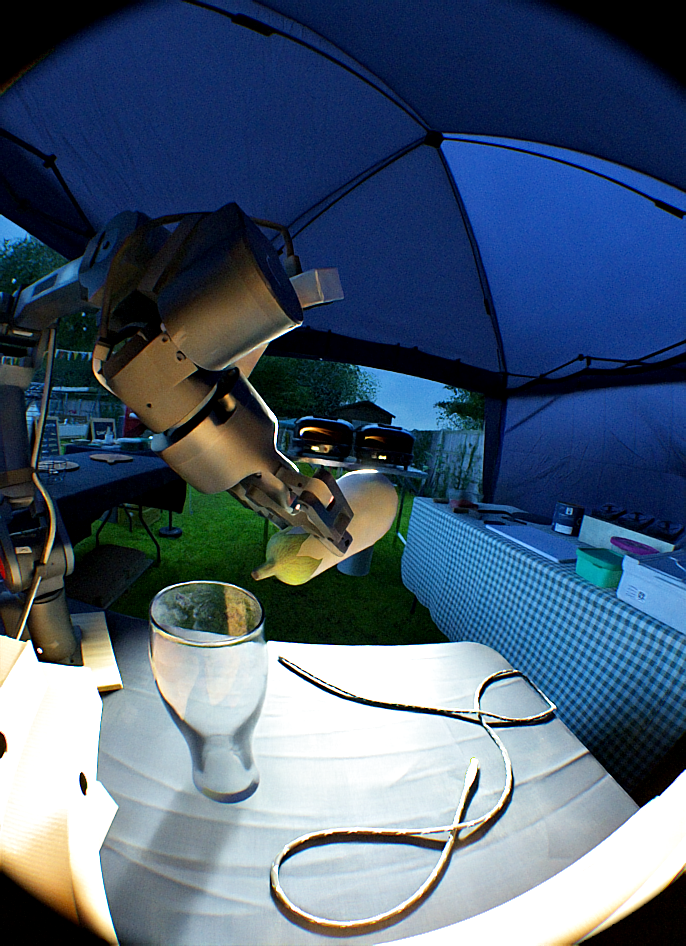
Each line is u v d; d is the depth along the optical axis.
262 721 0.257
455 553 1.393
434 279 1.955
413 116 0.794
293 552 0.253
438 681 0.351
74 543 1.795
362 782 0.195
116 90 0.250
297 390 10.475
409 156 1.152
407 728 0.268
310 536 0.267
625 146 0.362
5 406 0.213
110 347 0.131
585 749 0.195
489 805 0.157
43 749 0.080
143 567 1.817
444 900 0.067
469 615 1.194
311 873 0.098
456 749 0.234
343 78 0.541
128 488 1.267
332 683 0.335
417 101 0.692
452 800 0.170
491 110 0.586
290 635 1.522
